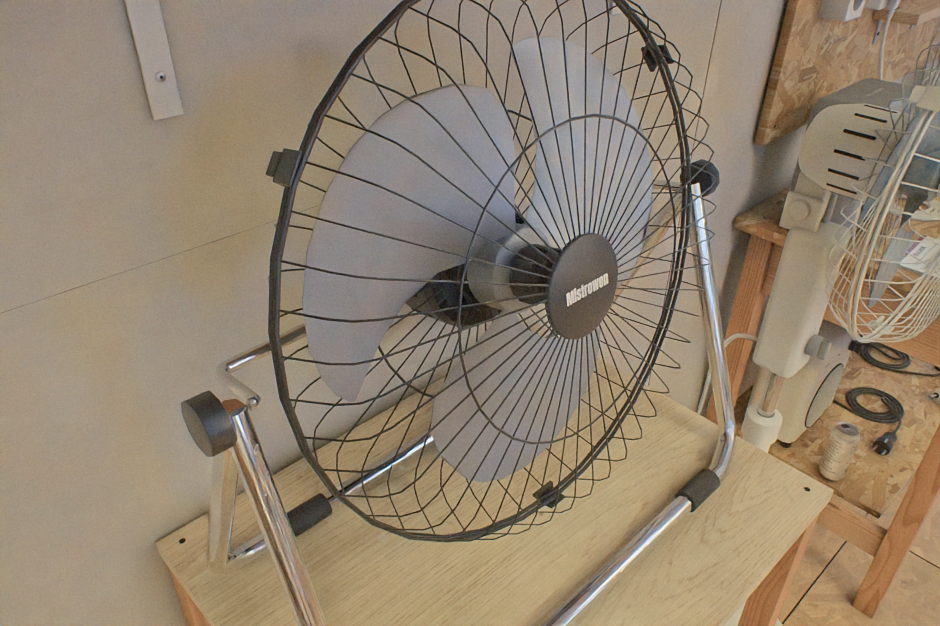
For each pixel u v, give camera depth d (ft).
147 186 1.949
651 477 2.718
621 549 2.364
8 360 1.886
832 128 2.890
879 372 6.254
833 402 5.920
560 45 2.007
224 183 2.100
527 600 2.282
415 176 1.725
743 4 3.693
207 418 1.438
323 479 1.663
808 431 5.632
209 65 1.931
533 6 2.671
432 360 3.118
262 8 1.968
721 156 4.221
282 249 1.448
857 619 5.180
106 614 2.453
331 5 2.105
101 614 2.439
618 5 1.995
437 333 3.066
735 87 3.995
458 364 1.921
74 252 1.888
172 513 2.470
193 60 1.897
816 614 5.206
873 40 4.876
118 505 2.305
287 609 2.247
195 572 2.354
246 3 1.932
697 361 5.305
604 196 2.244
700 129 3.917
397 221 1.739
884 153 2.760
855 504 5.089
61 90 1.715
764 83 4.217
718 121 4.020
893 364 6.315
